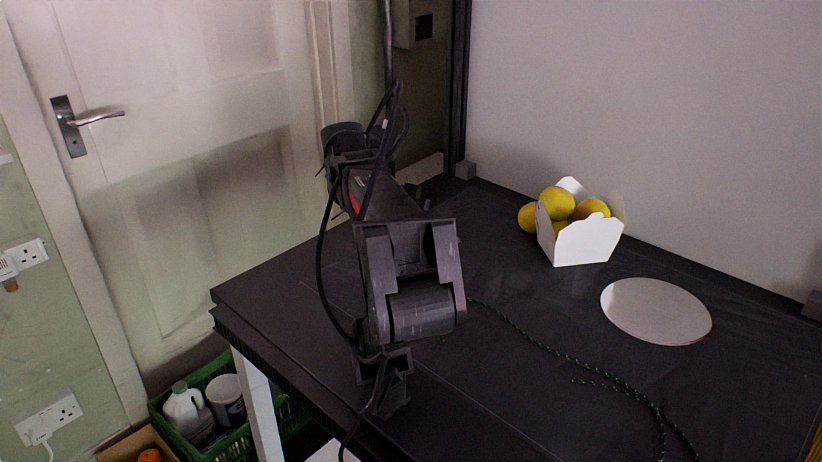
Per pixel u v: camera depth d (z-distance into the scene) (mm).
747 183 994
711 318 973
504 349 915
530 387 847
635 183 1142
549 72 1177
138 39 1449
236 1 1608
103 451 1642
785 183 952
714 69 957
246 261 1978
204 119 1663
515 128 1295
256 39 1698
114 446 1661
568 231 1041
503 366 883
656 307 990
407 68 2094
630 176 1143
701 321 962
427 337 566
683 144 1044
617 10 1030
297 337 944
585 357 899
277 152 1910
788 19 859
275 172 1935
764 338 932
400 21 1881
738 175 999
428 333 526
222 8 1585
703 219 1074
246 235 1949
